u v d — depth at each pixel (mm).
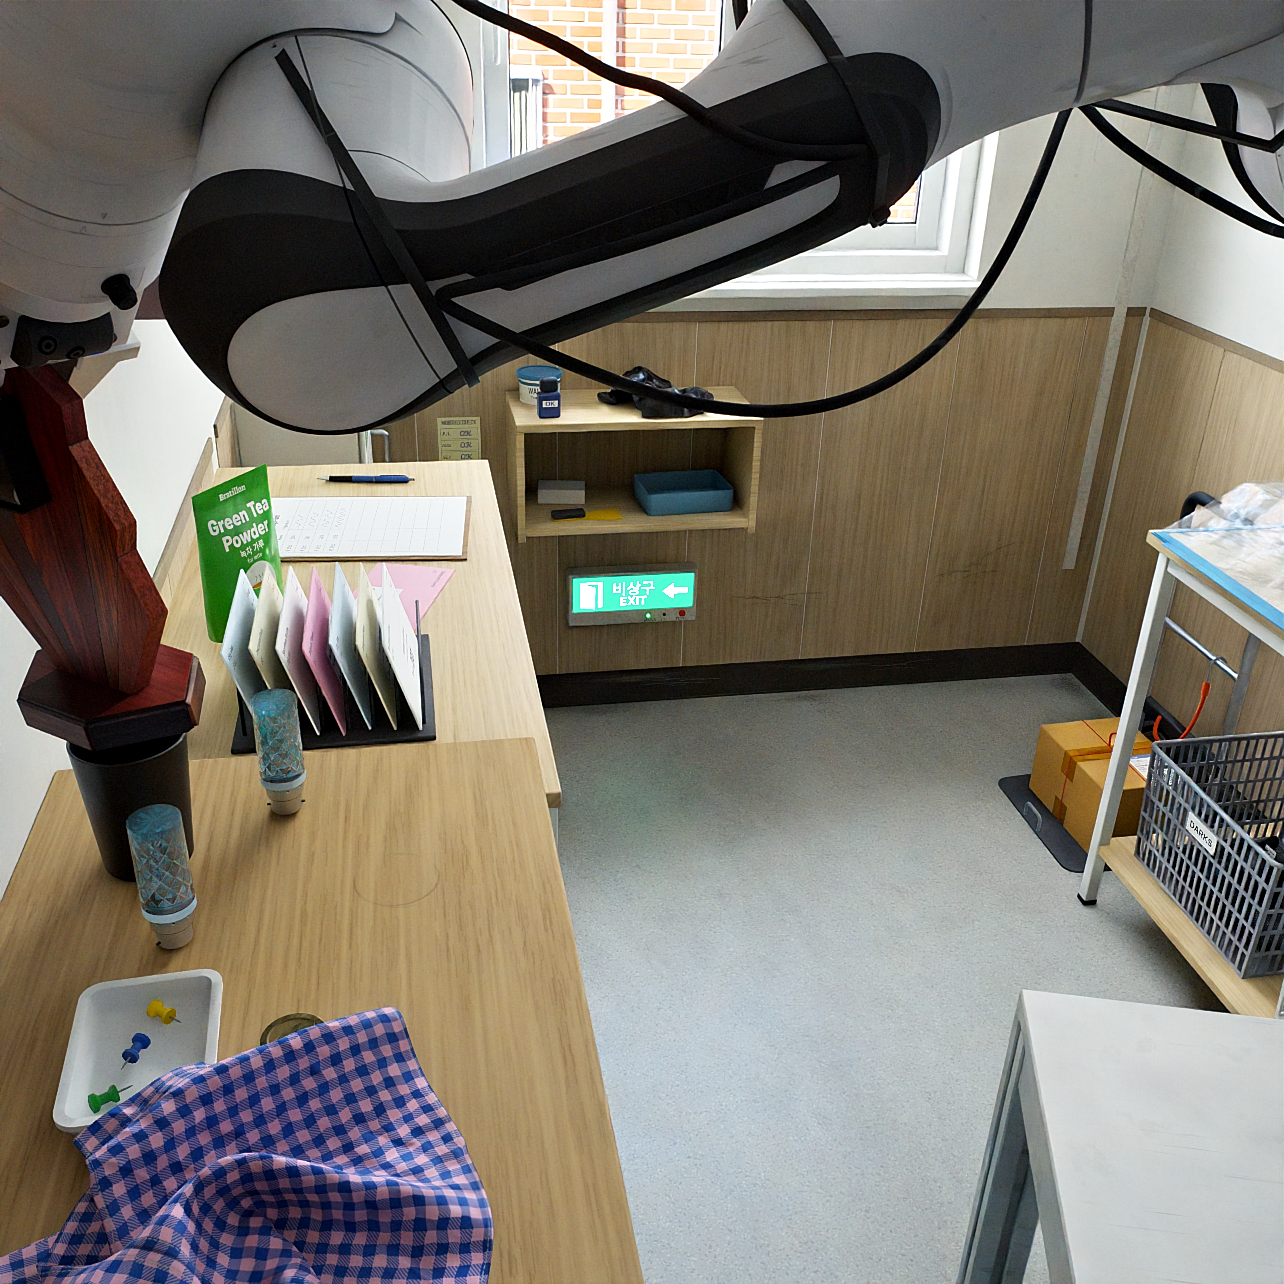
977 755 2873
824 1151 1863
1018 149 2605
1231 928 2035
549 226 384
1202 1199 737
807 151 374
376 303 391
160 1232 564
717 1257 1700
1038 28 390
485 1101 692
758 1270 1684
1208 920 2096
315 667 1160
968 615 3111
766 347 2698
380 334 398
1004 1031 2094
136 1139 609
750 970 2208
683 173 379
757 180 385
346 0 420
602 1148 666
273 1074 660
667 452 2766
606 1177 649
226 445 1961
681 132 377
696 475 2739
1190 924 2140
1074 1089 809
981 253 2693
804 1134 1890
